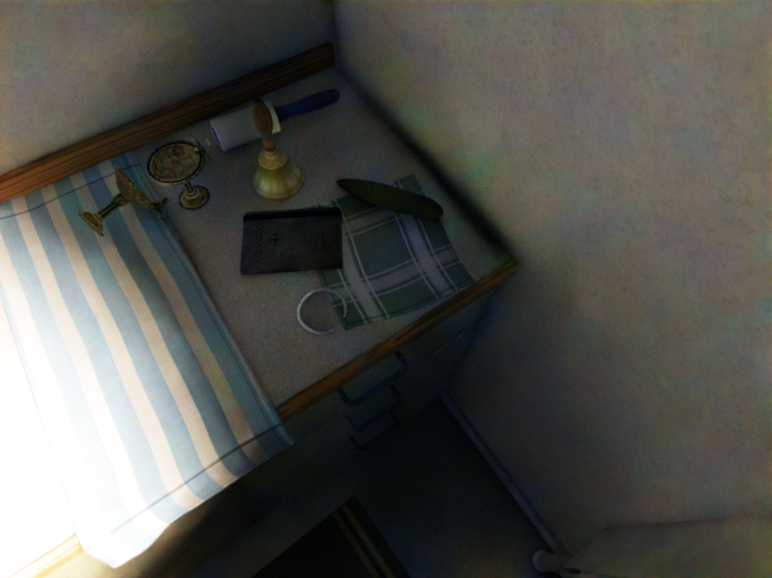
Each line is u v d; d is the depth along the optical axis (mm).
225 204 745
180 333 638
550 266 670
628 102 437
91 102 707
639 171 465
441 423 1456
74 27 621
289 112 802
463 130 684
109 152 768
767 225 384
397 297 676
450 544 1301
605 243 555
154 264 686
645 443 688
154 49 704
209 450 563
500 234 740
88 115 719
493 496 1362
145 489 540
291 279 685
